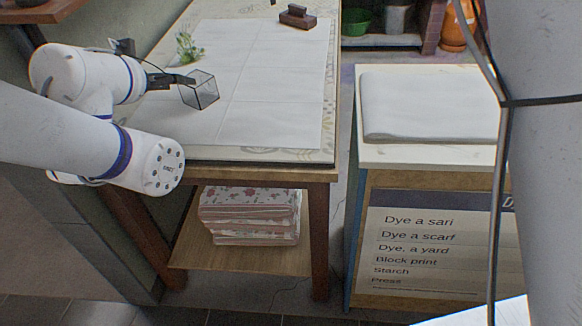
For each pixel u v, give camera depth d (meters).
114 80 0.600
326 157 0.824
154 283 1.378
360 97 0.925
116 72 0.605
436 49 2.838
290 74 1.101
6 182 1.978
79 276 1.532
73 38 0.915
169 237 1.494
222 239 1.327
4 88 0.351
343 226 1.651
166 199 1.456
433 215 0.853
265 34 1.320
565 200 0.242
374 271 1.085
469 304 1.209
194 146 0.877
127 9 1.146
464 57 2.724
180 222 1.598
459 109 0.840
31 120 0.369
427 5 2.626
